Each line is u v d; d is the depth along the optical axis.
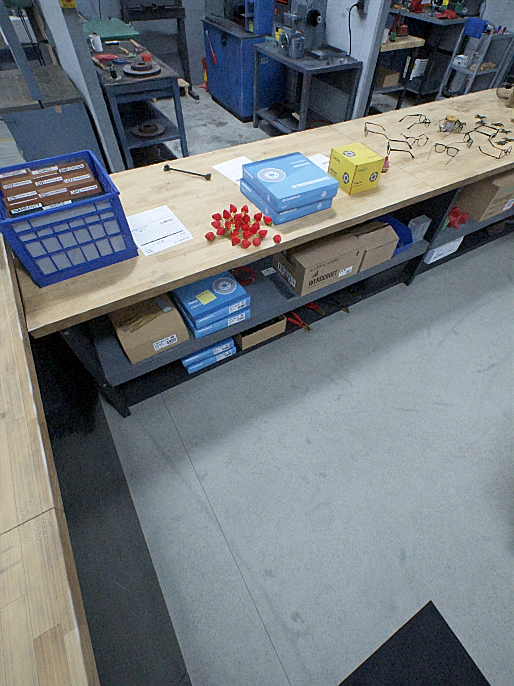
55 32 2.500
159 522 1.451
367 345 2.071
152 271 1.258
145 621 0.980
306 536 1.433
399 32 3.269
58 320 1.102
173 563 1.363
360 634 1.243
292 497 1.526
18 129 2.356
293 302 1.783
